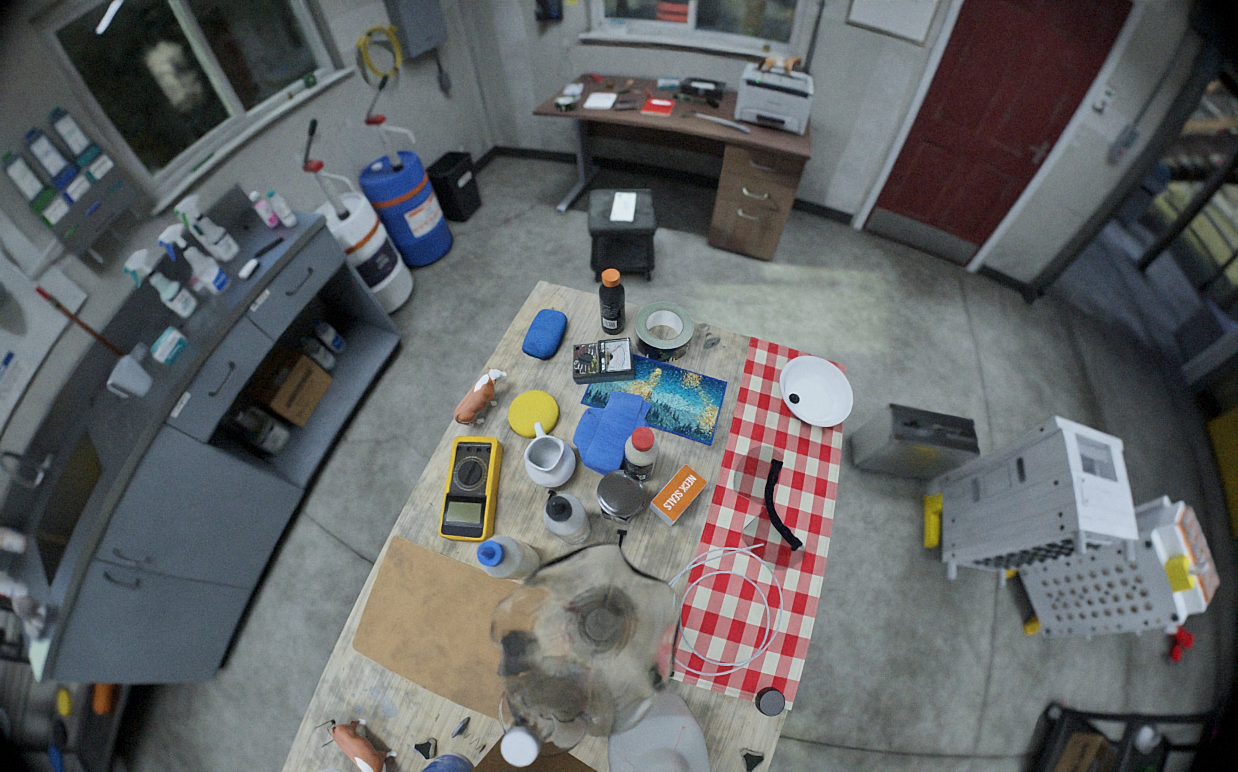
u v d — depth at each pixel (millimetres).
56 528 608
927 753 862
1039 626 988
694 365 799
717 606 555
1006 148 1482
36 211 459
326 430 1601
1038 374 1717
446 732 451
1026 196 1592
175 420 848
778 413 732
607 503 577
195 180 1057
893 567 1290
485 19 2037
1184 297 2133
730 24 5717
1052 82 1064
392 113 1923
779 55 1727
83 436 739
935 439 1226
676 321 823
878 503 1440
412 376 1876
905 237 2282
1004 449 1001
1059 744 632
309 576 1337
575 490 670
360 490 1557
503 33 2103
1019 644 1005
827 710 1034
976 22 1090
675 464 689
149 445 765
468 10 1997
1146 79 678
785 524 618
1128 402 1534
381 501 1531
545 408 735
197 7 2880
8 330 463
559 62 2199
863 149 1954
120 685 695
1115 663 785
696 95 1927
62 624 411
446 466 699
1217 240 3432
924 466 1364
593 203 1927
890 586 1252
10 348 478
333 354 1841
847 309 2012
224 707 961
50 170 465
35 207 451
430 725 455
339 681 480
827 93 1785
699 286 2123
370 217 1706
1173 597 418
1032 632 994
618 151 2668
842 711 1023
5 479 460
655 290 2116
